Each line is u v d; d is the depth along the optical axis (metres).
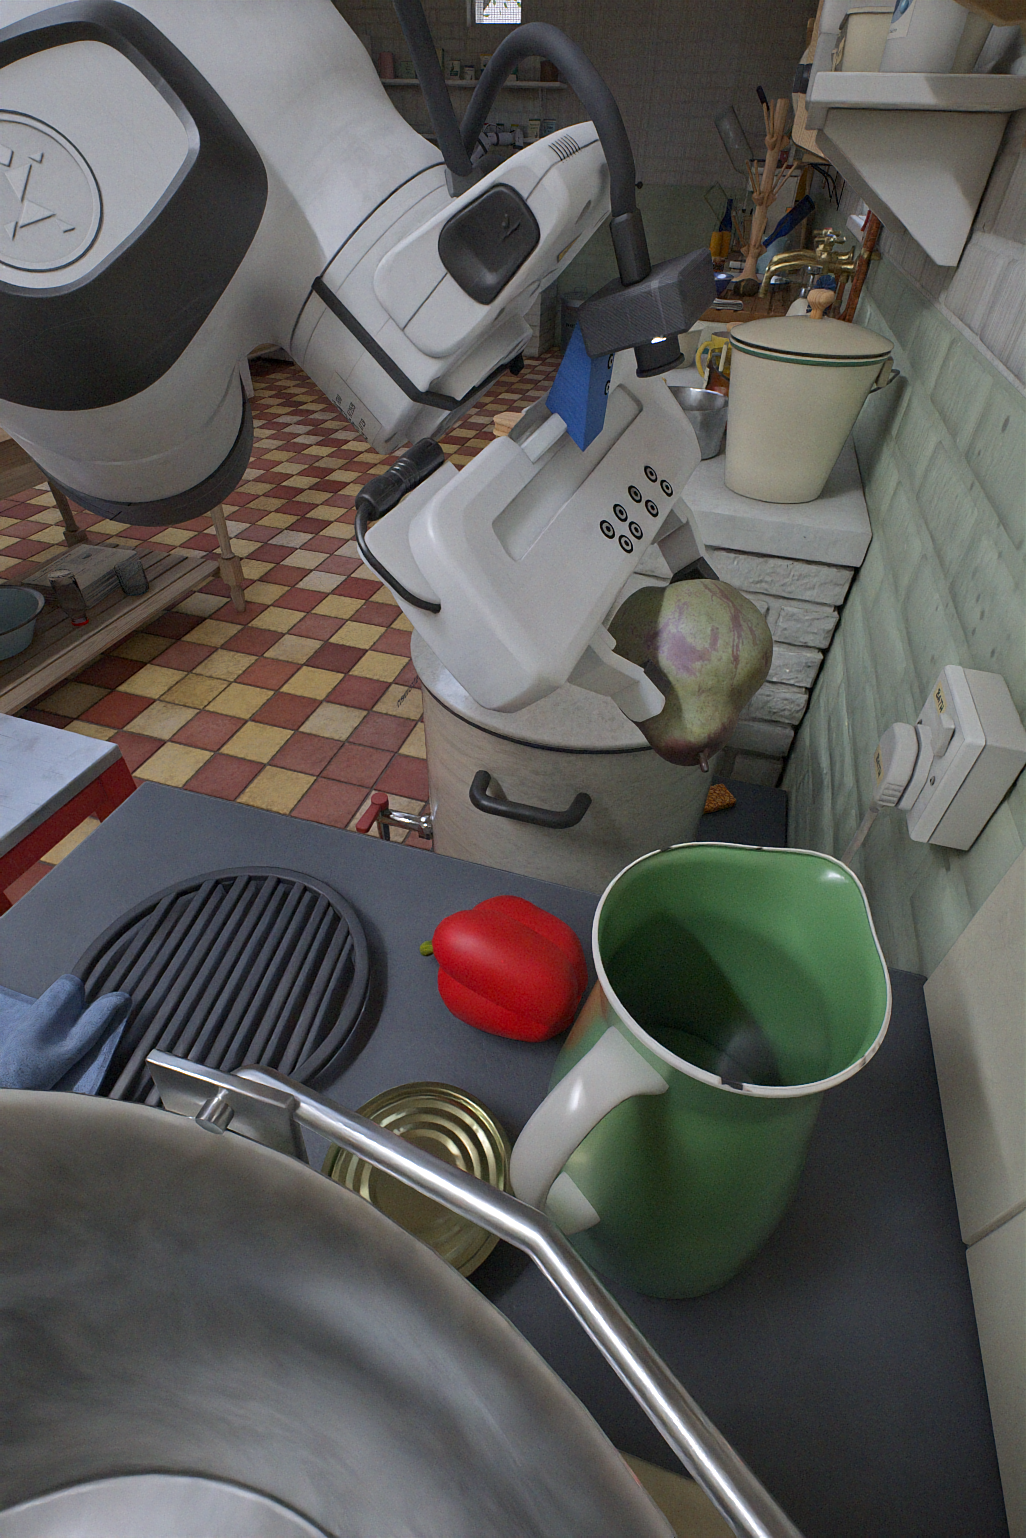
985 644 0.500
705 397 1.176
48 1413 0.189
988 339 0.641
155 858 0.518
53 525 3.019
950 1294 0.332
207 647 2.329
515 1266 0.335
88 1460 0.204
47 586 2.122
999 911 0.378
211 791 1.814
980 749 0.404
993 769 0.410
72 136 0.187
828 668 1.038
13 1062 0.354
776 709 1.137
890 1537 0.272
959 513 0.614
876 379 0.930
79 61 0.186
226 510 3.203
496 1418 0.117
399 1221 0.324
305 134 0.218
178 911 0.483
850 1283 0.334
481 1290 0.327
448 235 0.214
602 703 0.645
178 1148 0.134
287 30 0.210
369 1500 0.173
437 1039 0.419
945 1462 0.289
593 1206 0.301
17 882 1.572
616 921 0.281
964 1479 0.285
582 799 0.648
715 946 0.326
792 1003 0.309
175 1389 0.185
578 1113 0.223
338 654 2.323
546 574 0.249
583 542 0.268
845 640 0.965
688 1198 0.268
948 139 0.736
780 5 4.599
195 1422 0.193
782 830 1.068
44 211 0.187
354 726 2.036
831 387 0.875
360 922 0.460
